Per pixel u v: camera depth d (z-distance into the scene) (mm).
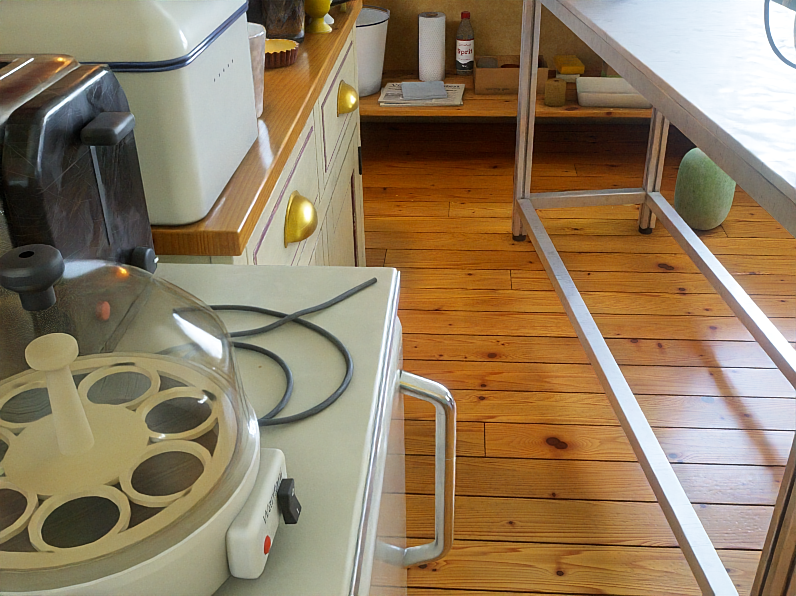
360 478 473
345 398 534
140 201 603
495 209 2780
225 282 662
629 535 1568
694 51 1490
